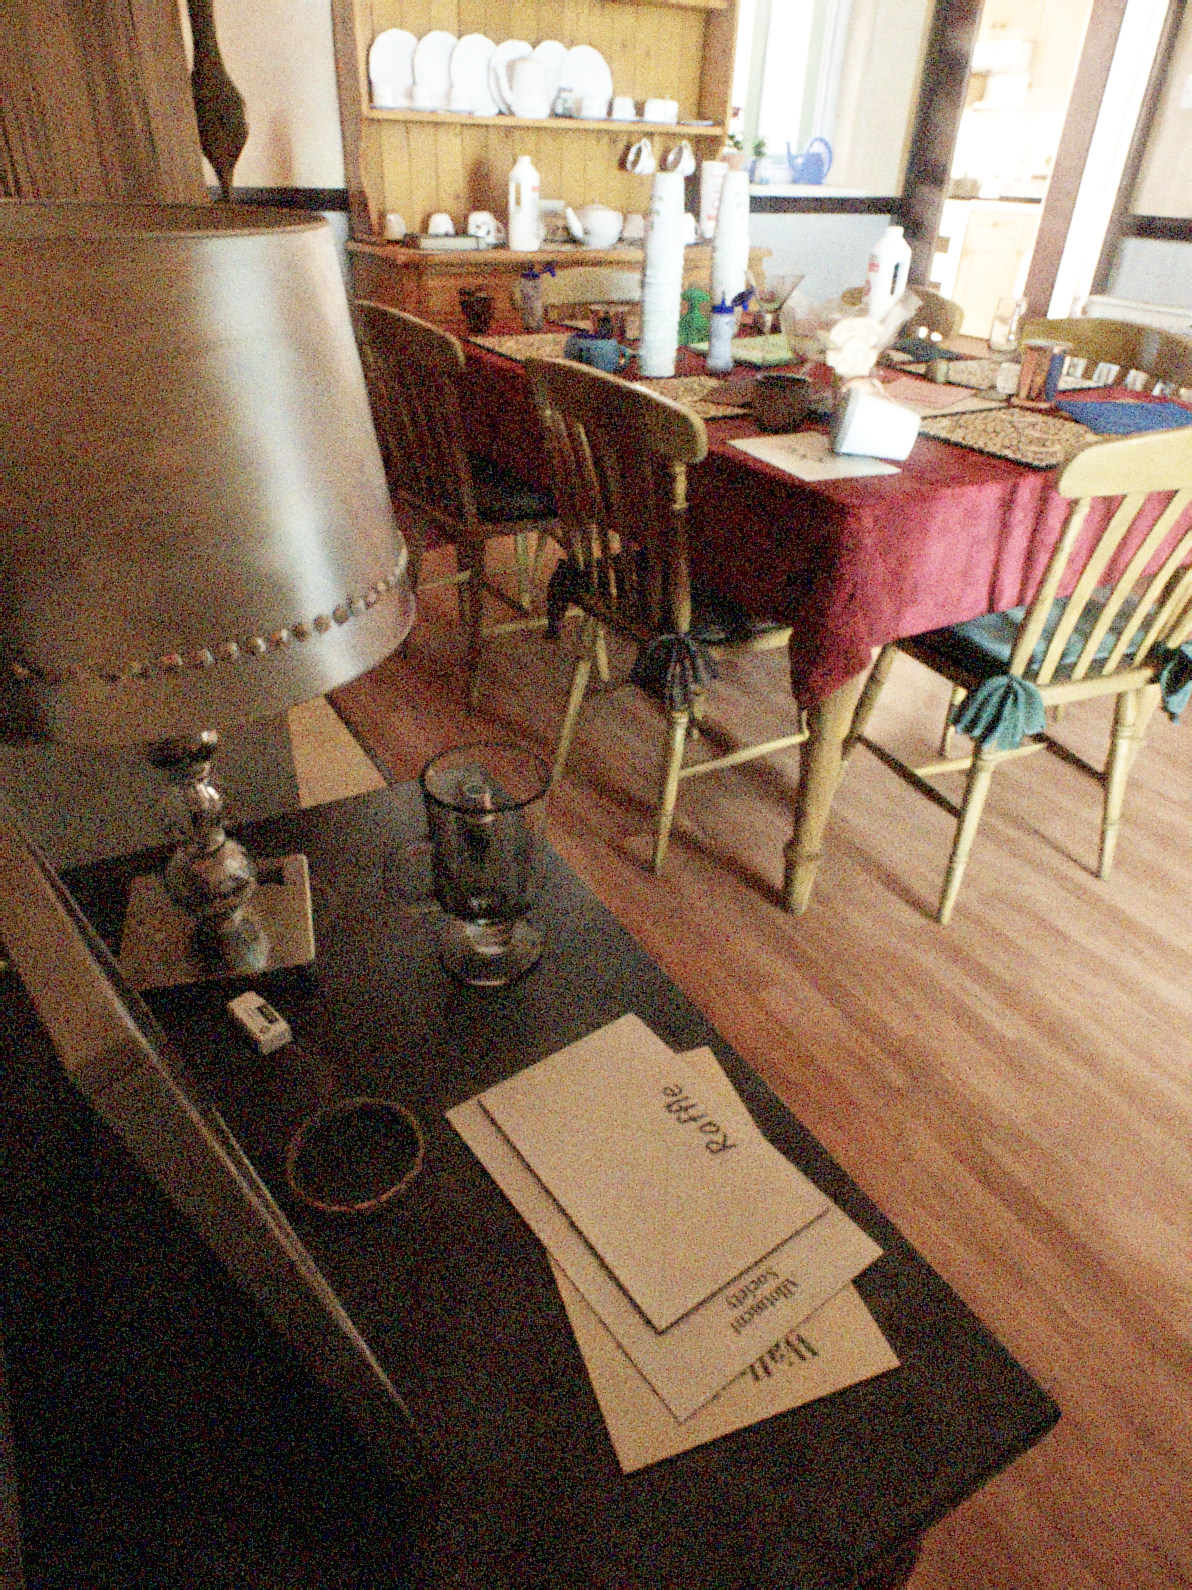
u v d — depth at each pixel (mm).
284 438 429
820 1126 1362
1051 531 1484
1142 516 1580
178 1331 453
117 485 392
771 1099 575
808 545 1324
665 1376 439
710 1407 430
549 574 3095
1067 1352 1113
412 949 673
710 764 1779
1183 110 3091
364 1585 375
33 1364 439
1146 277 3310
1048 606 1407
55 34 841
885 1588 530
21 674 411
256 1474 406
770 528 1402
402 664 2529
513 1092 565
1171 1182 1304
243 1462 409
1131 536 1591
